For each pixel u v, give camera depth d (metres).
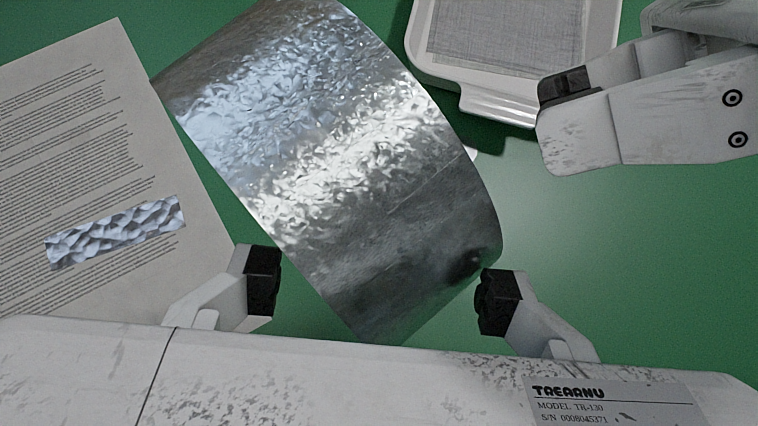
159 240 0.550
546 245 0.585
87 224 0.546
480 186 0.145
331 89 0.133
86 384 0.103
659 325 0.575
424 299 0.157
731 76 0.099
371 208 0.134
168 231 0.552
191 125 0.133
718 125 0.103
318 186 0.130
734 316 0.585
